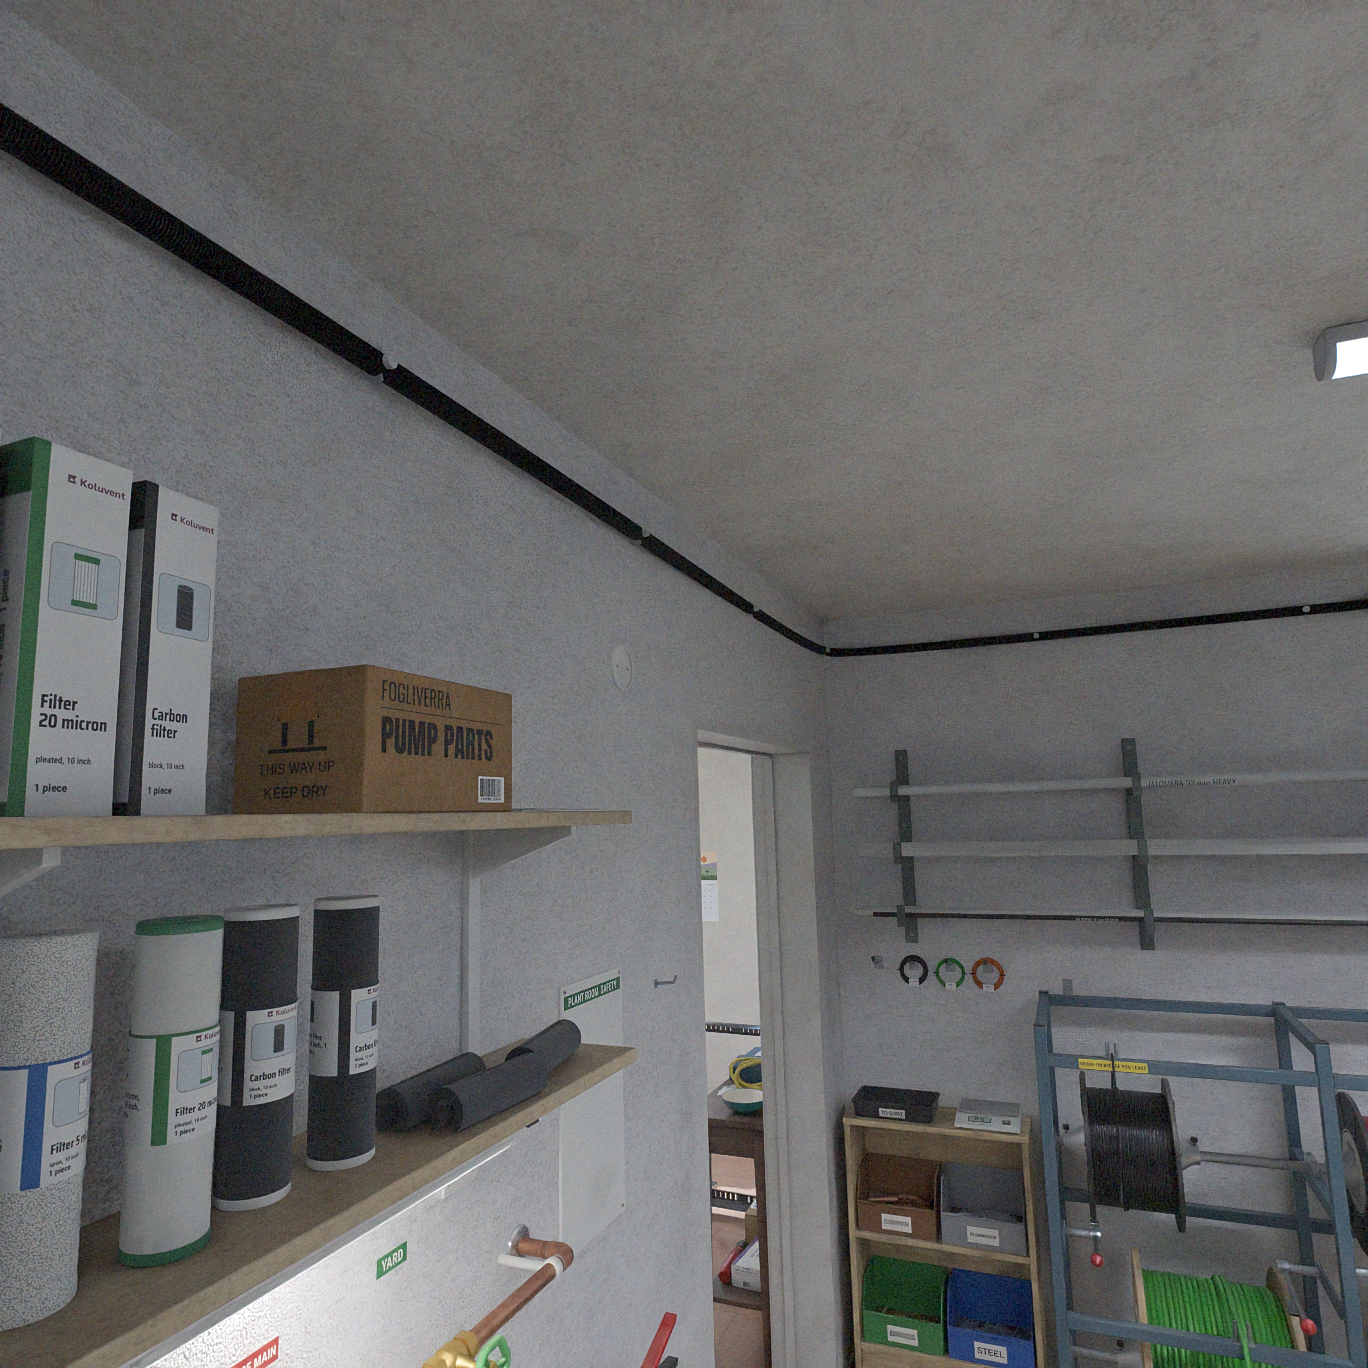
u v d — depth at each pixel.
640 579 1.878
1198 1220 2.679
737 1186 4.519
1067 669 2.997
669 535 2.041
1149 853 2.677
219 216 0.958
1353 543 2.495
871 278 1.195
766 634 2.675
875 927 3.142
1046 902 2.940
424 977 1.165
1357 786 2.651
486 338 1.319
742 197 1.031
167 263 0.896
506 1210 1.288
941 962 3.030
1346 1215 2.096
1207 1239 2.665
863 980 3.137
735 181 1.005
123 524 0.676
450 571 1.282
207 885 0.884
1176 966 2.777
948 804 3.095
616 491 1.804
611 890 1.655
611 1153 1.568
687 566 2.041
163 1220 0.674
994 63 0.855
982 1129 2.727
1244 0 0.794
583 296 1.219
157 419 0.872
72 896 0.764
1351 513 2.232
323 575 1.056
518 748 1.408
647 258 1.140
